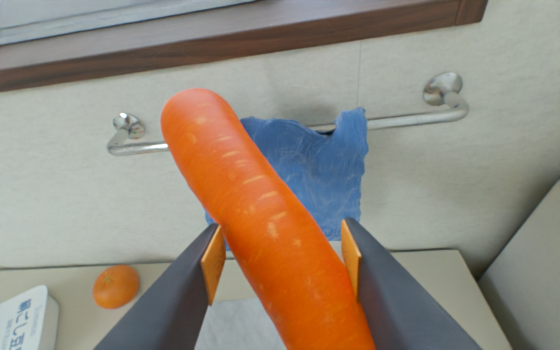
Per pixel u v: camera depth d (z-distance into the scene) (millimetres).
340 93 244
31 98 259
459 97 213
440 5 187
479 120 258
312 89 243
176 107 146
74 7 303
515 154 284
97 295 377
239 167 124
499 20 200
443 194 329
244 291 396
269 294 101
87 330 387
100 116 270
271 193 118
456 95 216
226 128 139
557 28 203
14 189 351
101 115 269
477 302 339
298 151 224
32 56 250
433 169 302
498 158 289
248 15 242
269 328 352
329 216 253
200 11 299
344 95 246
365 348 87
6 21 316
